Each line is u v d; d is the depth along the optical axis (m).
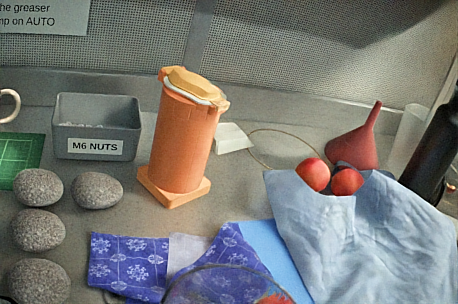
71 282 0.350
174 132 0.435
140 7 0.562
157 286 0.370
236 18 0.619
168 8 0.576
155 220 0.458
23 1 0.488
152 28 0.590
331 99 0.766
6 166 0.451
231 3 0.599
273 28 0.648
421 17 0.708
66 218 0.418
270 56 0.682
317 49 0.698
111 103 0.572
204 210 0.497
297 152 0.687
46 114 0.581
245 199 0.538
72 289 0.343
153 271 0.386
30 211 0.368
